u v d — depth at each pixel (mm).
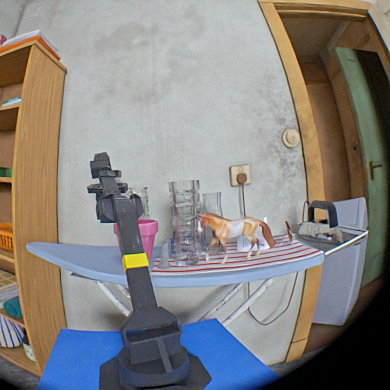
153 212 921
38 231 842
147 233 595
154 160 992
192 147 967
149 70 1136
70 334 363
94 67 1230
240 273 409
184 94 1050
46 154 1005
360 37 1607
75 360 256
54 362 234
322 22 1957
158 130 1029
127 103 1110
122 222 424
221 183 888
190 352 291
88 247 753
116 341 352
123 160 1027
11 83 1322
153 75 1121
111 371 227
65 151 1117
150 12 1259
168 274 468
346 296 564
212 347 295
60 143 1139
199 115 1001
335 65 2309
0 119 1034
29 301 640
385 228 816
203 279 423
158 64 1134
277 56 983
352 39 1779
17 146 819
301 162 813
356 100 1184
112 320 782
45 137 1014
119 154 1041
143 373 182
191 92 1044
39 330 608
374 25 859
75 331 381
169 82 1088
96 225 961
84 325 793
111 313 797
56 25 1442
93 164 706
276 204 793
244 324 632
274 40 1001
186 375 193
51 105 1091
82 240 953
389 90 1136
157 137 1020
